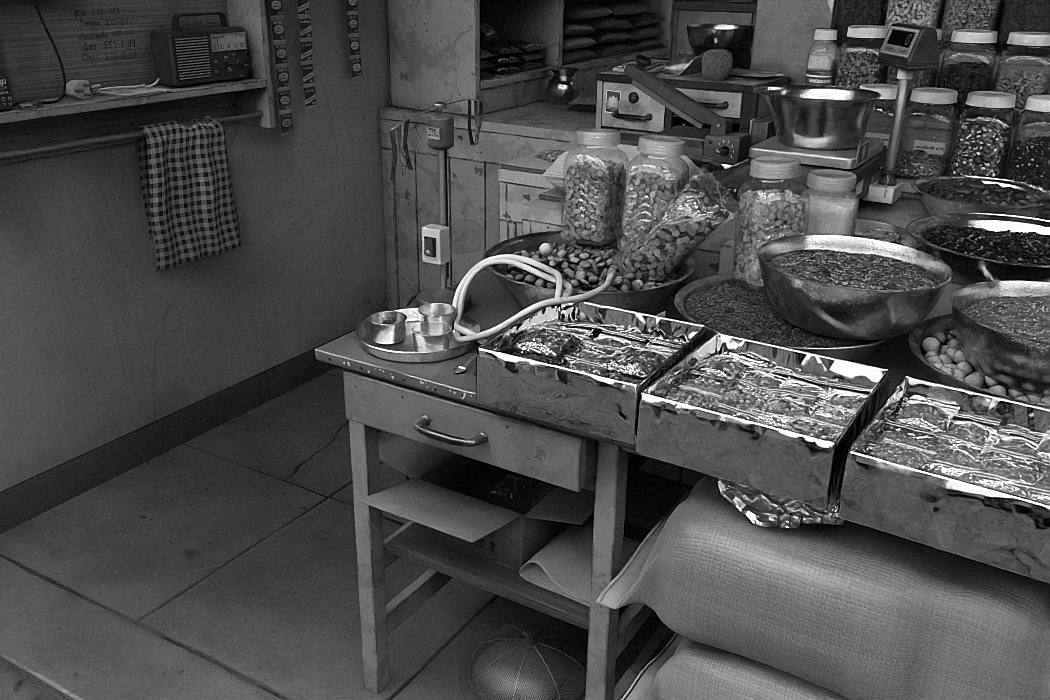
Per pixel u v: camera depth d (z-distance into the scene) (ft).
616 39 11.837
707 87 8.176
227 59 7.758
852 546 3.737
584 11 11.159
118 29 7.190
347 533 7.314
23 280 6.988
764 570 3.739
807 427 3.581
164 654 6.059
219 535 7.275
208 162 7.643
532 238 5.840
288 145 8.927
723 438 3.626
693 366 4.196
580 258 5.349
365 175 9.938
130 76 7.354
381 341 4.859
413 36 9.585
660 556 4.109
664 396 3.976
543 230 6.251
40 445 7.387
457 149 9.543
